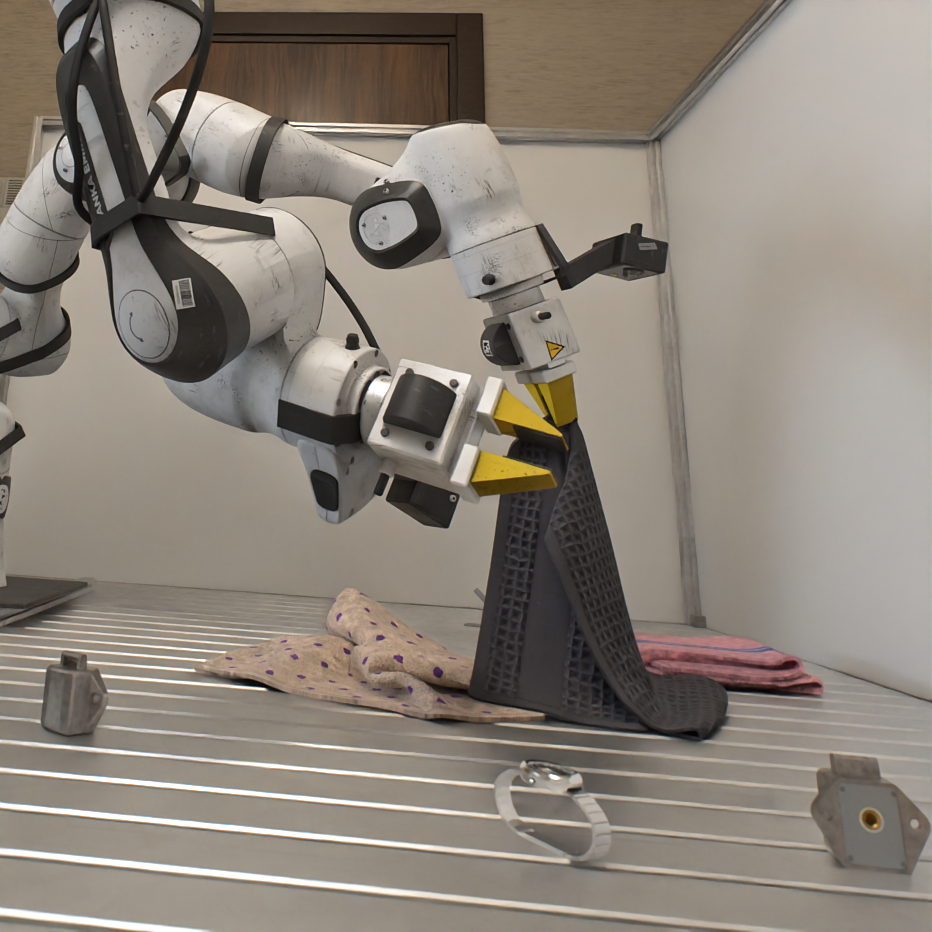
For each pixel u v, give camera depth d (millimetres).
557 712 737
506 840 460
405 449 610
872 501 1039
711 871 436
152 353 611
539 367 873
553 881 412
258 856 420
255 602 1425
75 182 642
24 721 637
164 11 679
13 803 468
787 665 958
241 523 1609
